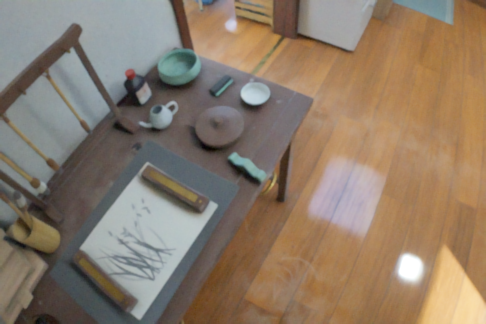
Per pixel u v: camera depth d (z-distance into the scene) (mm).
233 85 922
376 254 1312
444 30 2389
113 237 638
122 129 829
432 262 1264
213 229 657
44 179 715
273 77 2001
